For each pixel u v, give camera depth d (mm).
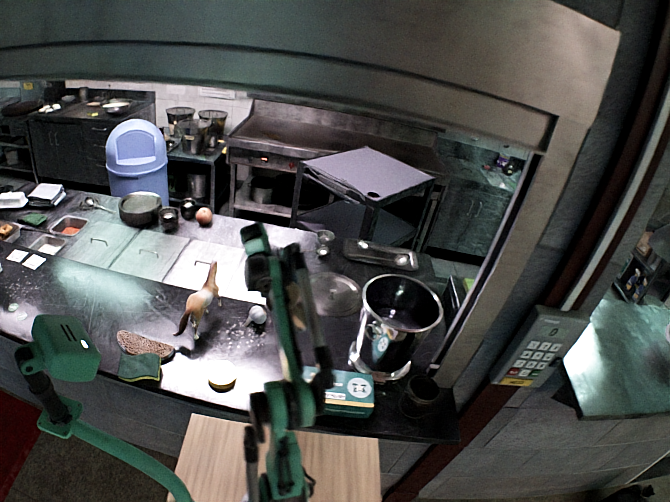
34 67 619
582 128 553
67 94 3551
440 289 3035
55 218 1631
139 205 1719
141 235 1616
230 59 594
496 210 3002
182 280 1415
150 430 1469
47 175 3388
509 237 698
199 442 728
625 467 1381
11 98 3532
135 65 611
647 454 1301
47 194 1688
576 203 664
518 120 584
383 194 1919
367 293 976
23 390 1564
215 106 3537
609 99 536
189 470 670
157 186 2584
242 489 656
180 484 447
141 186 2482
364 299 900
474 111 590
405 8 502
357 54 554
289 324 490
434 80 574
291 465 442
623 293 3125
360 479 706
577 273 720
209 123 3076
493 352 926
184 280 1417
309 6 519
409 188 2031
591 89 511
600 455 1275
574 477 1418
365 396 872
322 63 582
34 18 545
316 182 2145
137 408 1363
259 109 3456
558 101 537
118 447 418
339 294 1497
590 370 879
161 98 3537
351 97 609
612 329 1042
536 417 1094
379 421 878
